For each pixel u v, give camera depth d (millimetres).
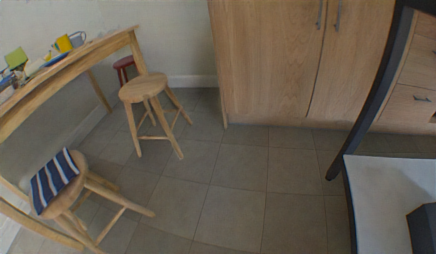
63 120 1114
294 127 1064
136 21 1328
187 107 1421
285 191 757
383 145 799
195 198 807
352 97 739
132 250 617
